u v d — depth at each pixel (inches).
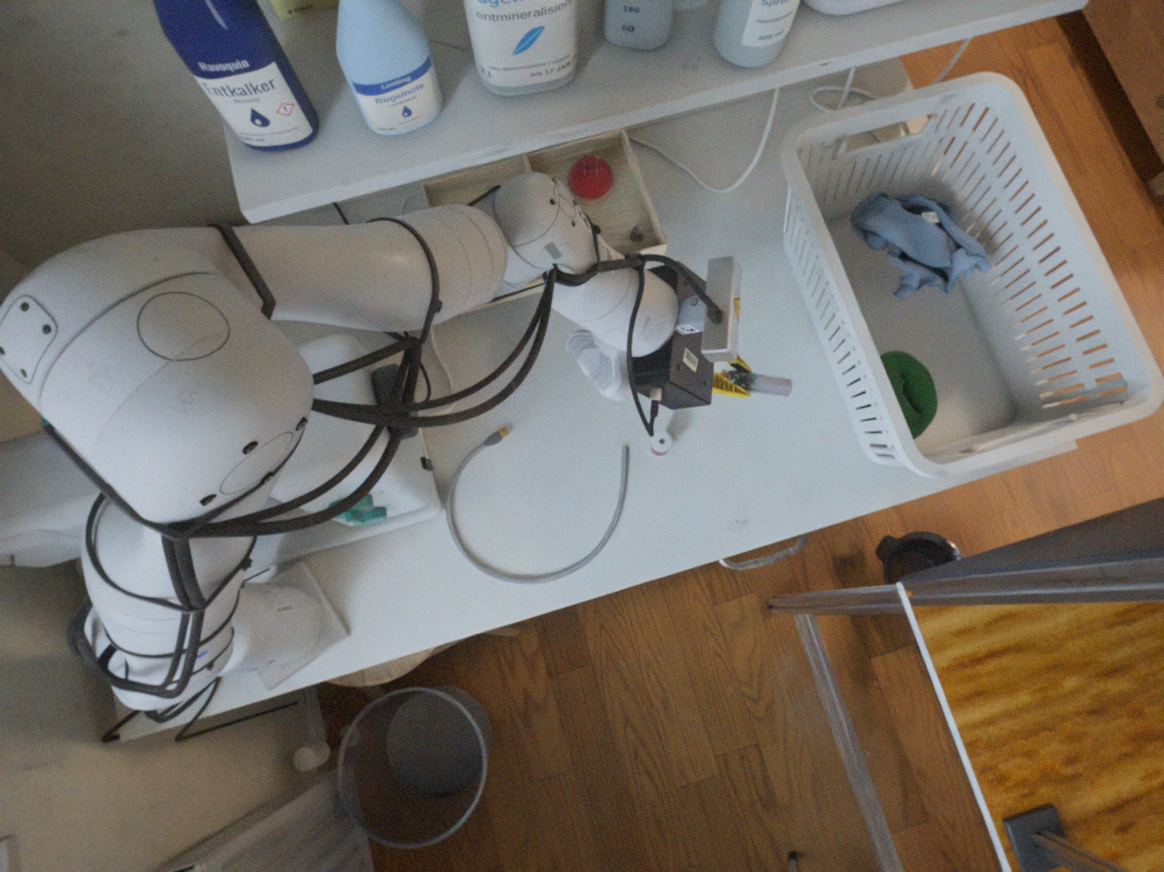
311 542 37.27
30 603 34.87
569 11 24.53
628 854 62.26
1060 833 34.07
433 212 19.25
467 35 28.41
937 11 28.87
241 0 21.51
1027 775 35.06
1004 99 36.17
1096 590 23.27
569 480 39.23
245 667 30.38
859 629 66.63
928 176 41.41
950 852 62.53
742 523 38.80
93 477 12.68
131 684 21.43
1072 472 70.10
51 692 34.57
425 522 38.65
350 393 28.42
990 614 36.74
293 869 43.97
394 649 37.18
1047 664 36.22
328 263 16.14
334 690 65.01
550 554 38.33
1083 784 34.99
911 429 37.31
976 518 69.02
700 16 28.71
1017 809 34.72
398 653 37.14
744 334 41.20
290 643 33.22
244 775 49.69
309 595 36.75
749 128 44.18
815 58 28.32
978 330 41.22
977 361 40.80
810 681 65.57
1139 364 32.88
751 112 44.43
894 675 65.75
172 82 33.06
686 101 28.12
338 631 36.75
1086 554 23.85
